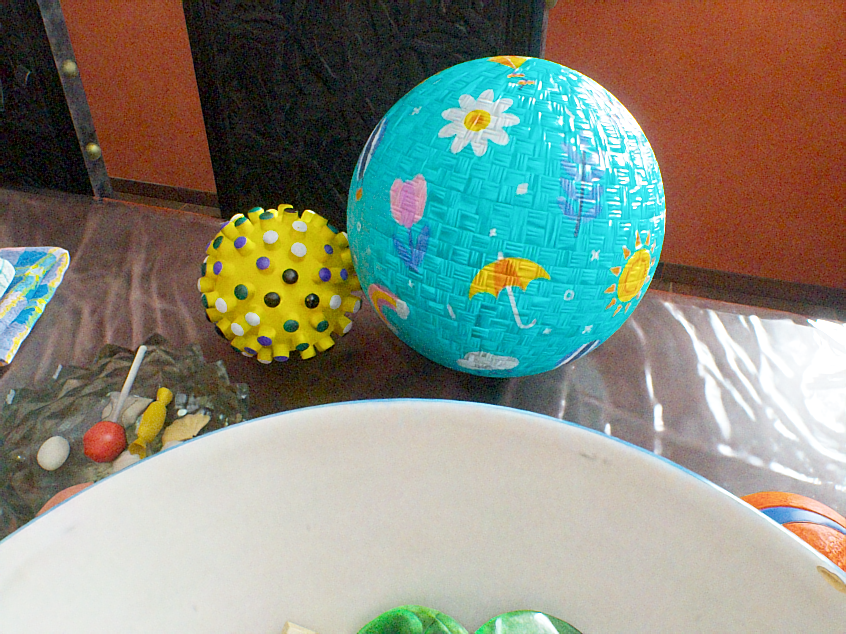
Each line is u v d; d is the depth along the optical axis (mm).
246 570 225
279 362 406
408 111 306
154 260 508
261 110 772
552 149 276
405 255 296
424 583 232
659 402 371
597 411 366
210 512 226
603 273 291
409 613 216
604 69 1530
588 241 281
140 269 498
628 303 317
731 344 411
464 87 296
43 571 199
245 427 234
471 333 304
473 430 238
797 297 1708
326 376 395
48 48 824
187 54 1896
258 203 849
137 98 2059
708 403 370
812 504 242
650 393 377
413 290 302
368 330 431
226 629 218
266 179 823
